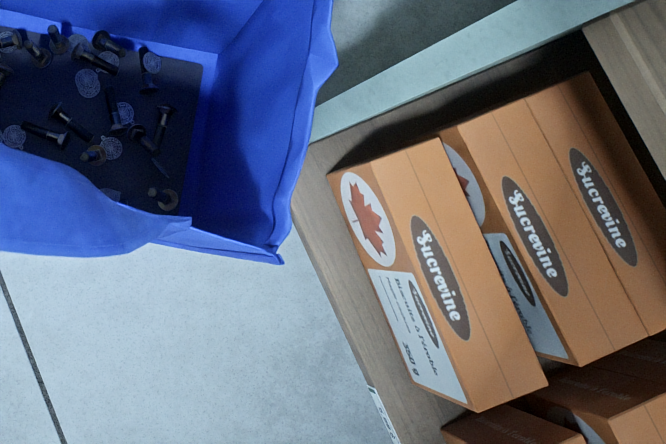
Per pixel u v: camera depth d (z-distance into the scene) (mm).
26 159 238
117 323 768
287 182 424
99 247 287
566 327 548
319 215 671
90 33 820
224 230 604
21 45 800
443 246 558
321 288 775
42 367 760
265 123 523
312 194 674
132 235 311
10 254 780
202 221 713
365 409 754
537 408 629
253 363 761
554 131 574
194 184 791
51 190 255
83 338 765
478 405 537
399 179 567
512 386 540
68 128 802
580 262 556
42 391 757
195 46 801
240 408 753
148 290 774
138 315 770
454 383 557
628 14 309
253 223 498
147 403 754
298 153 423
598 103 578
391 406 641
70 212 268
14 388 756
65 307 771
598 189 566
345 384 758
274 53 543
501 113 576
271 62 549
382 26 827
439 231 560
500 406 631
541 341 580
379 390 644
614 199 565
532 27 341
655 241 559
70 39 818
